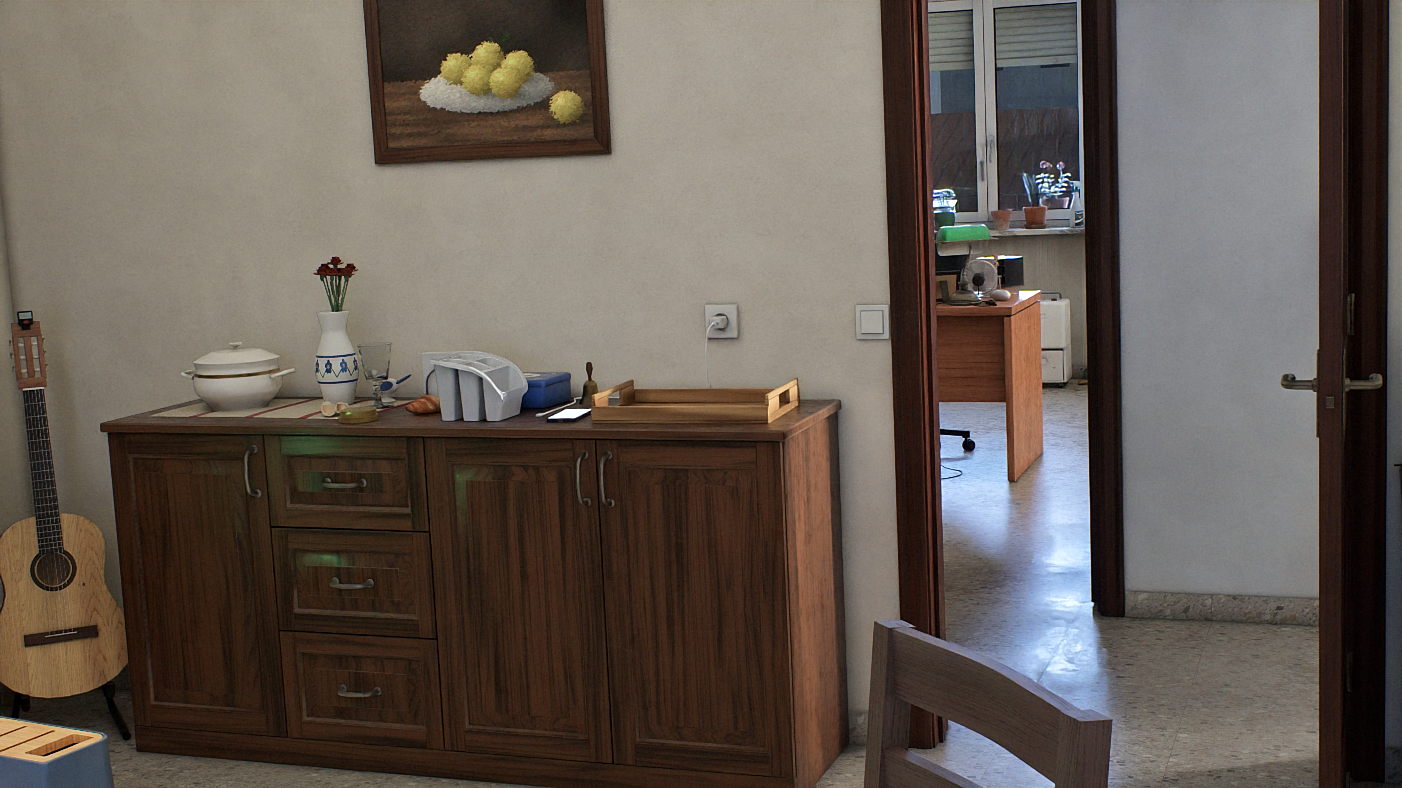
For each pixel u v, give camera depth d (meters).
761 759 4.065
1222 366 5.313
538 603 4.204
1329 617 3.121
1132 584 5.496
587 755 4.216
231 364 4.583
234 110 4.834
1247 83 5.175
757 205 4.370
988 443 8.681
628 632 4.133
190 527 4.510
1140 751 4.321
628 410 4.119
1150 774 4.165
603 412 4.138
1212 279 5.287
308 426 4.335
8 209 5.136
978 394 7.750
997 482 7.708
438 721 4.342
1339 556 3.101
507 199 4.596
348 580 4.373
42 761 1.504
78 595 4.794
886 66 4.196
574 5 4.443
